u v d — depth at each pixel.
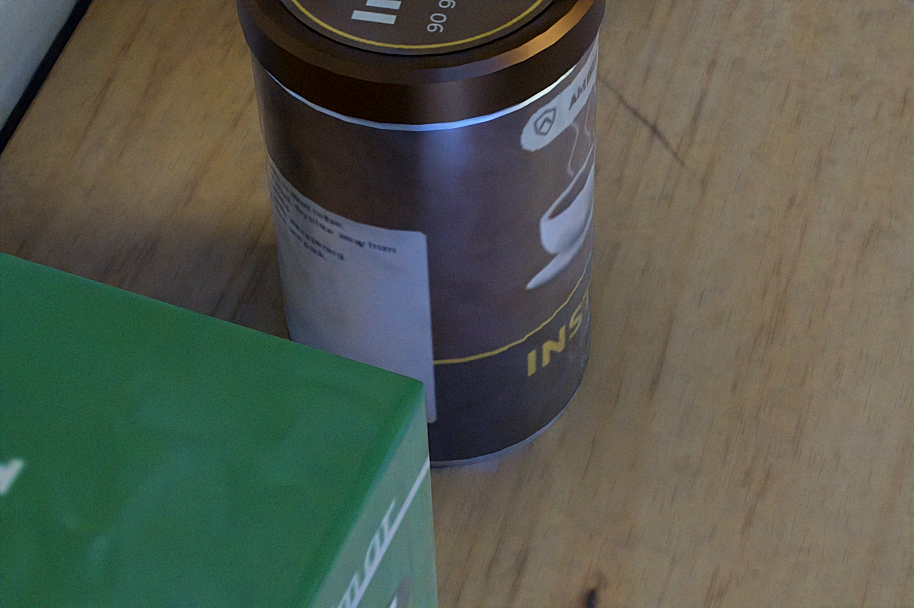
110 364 0.280
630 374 0.455
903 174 0.487
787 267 0.471
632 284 0.470
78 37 0.521
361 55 0.362
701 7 0.521
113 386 0.278
